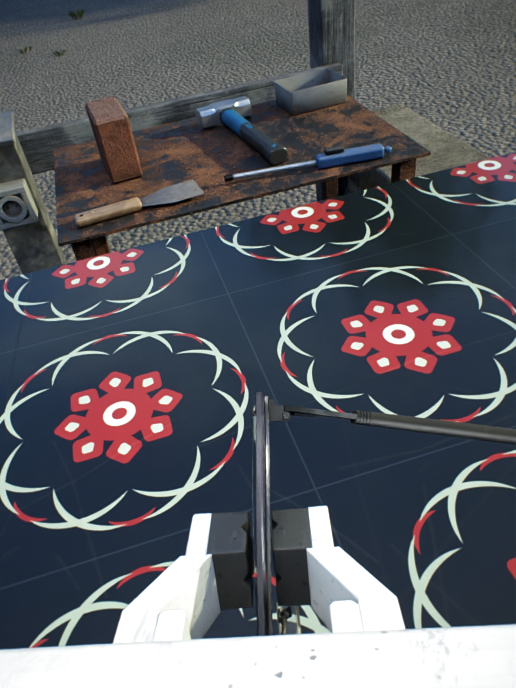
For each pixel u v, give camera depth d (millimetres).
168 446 397
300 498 353
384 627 108
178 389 439
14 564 343
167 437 404
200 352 469
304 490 357
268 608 128
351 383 421
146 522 353
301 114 1103
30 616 317
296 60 3869
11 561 345
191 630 130
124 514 360
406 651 95
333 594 125
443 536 323
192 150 1034
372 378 423
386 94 3157
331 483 358
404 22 4258
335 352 449
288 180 893
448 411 390
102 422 423
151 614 117
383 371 427
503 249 527
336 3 1332
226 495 361
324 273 533
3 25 6217
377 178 1354
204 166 974
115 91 3843
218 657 97
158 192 899
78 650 102
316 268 541
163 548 338
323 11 1335
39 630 311
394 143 948
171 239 617
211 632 298
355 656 95
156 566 330
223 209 2370
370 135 986
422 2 4656
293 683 91
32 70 4556
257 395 147
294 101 1083
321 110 1106
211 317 503
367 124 1024
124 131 915
